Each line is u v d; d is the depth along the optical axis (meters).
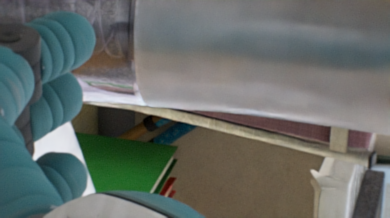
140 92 0.308
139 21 0.293
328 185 2.051
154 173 2.436
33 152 0.252
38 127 0.250
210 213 2.917
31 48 0.228
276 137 1.410
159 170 2.449
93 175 2.421
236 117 1.422
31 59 0.229
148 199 0.168
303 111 0.299
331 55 0.284
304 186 2.816
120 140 2.581
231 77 0.295
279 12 0.285
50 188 0.186
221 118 1.436
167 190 2.517
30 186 0.182
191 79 0.298
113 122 2.887
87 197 0.168
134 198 0.167
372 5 0.280
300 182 2.815
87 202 0.167
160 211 0.165
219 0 0.289
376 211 2.244
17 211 0.177
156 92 0.306
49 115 0.252
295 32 0.285
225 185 2.874
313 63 0.286
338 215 2.072
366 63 0.282
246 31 0.288
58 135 0.514
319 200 2.132
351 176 2.091
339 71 0.285
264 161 2.819
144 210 0.165
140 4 0.292
